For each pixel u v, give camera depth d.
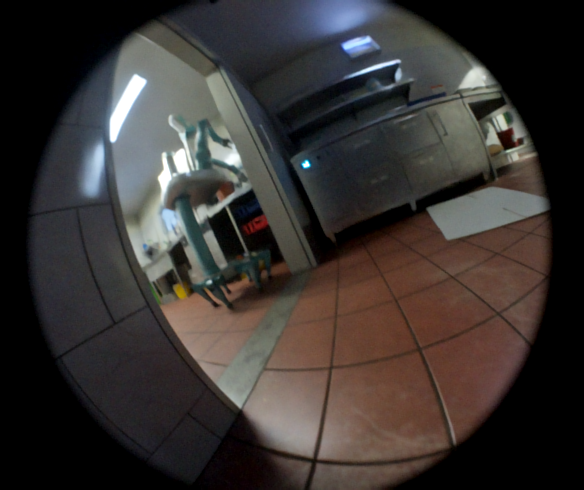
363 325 0.388
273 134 1.544
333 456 0.117
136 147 1.714
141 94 1.017
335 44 1.273
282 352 0.421
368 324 0.381
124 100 0.901
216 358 0.492
